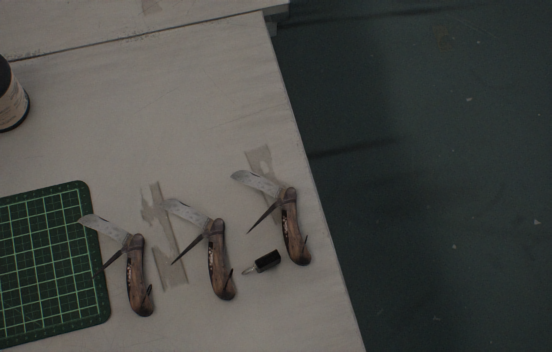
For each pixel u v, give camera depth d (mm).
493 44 2028
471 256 1790
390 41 2022
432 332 1716
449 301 1746
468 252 1794
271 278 1021
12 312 989
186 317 997
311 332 994
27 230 1034
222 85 1137
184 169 1081
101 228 1034
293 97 1946
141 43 1162
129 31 1170
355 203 1835
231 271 1006
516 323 1730
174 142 1097
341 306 1009
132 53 1155
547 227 1825
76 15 1179
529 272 1779
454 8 2071
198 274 1021
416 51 2012
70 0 1190
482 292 1757
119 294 1007
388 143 1902
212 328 992
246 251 1035
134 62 1149
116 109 1116
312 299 1012
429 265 1779
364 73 1981
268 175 1081
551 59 2015
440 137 1913
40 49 1153
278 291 1015
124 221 1047
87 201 1054
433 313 1734
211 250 1025
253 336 990
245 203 1063
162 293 1009
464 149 1902
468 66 1999
